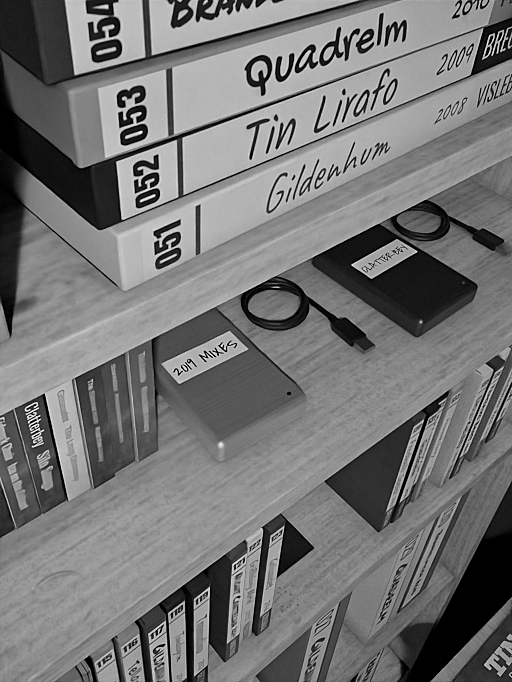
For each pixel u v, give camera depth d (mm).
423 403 554
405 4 295
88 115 225
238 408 496
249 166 290
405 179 348
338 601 724
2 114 274
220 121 266
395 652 1375
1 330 247
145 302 272
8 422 385
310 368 557
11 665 386
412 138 358
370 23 288
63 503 459
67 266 284
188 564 434
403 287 602
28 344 252
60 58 214
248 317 587
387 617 1026
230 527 453
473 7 328
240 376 518
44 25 205
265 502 467
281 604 701
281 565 727
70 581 421
